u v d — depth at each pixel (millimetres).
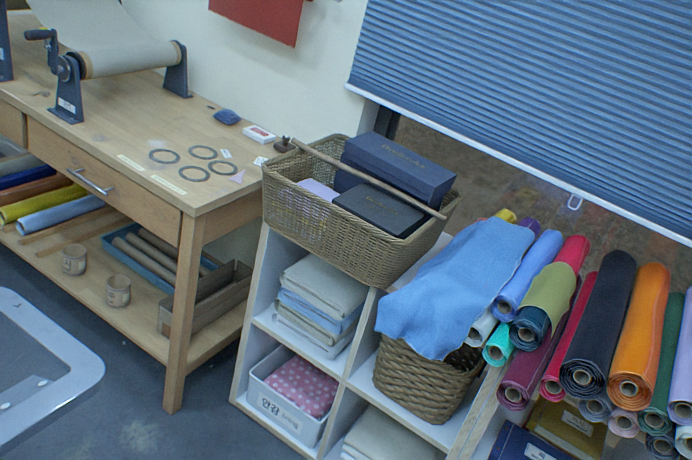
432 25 1632
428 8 1624
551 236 1734
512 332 1350
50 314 2221
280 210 1568
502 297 1407
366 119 1926
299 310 1776
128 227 2372
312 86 1936
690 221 1463
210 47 2104
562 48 1476
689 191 1442
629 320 1436
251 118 2116
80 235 2297
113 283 2073
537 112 1562
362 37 1753
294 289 1762
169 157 1745
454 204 1642
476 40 1579
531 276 1513
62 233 2309
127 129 1824
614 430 1292
